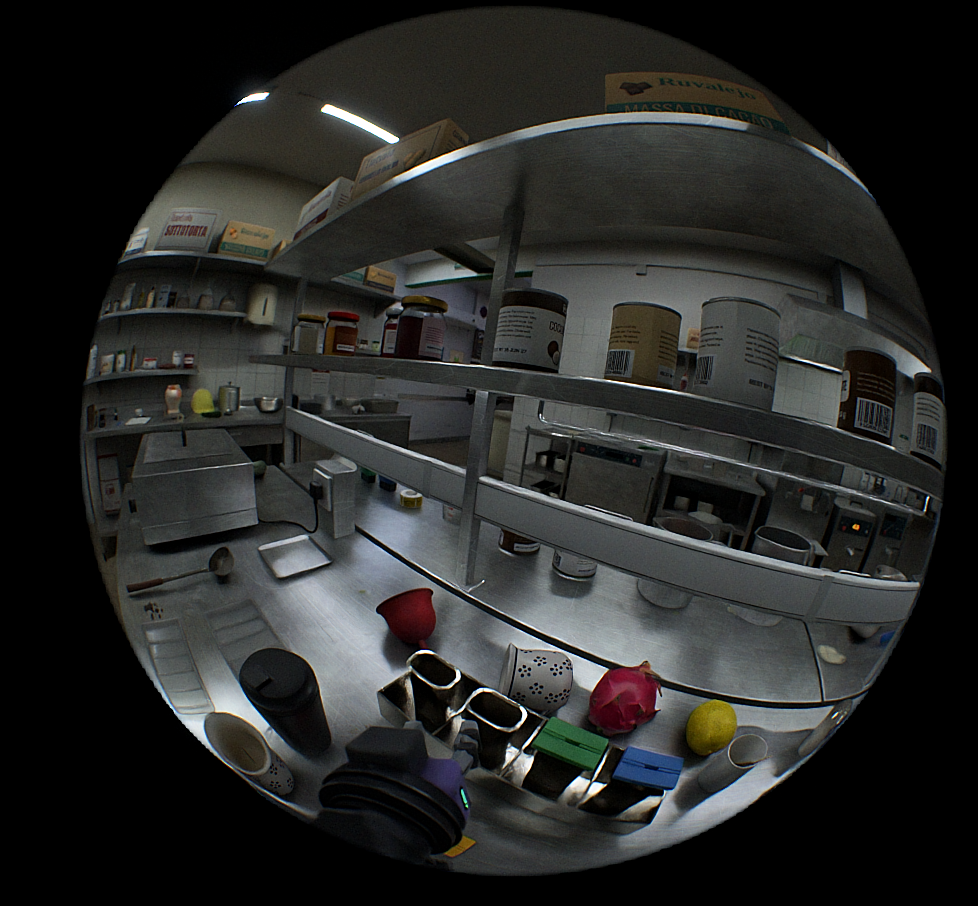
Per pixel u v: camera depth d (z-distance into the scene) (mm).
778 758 155
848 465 180
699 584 396
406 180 431
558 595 640
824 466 1541
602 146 300
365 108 1226
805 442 203
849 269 1536
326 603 479
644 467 2465
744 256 2428
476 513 596
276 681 187
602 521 472
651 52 556
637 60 680
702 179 303
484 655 446
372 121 1355
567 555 708
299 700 186
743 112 174
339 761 201
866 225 153
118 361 970
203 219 1172
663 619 570
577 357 3487
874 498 284
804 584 308
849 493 317
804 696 268
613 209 459
